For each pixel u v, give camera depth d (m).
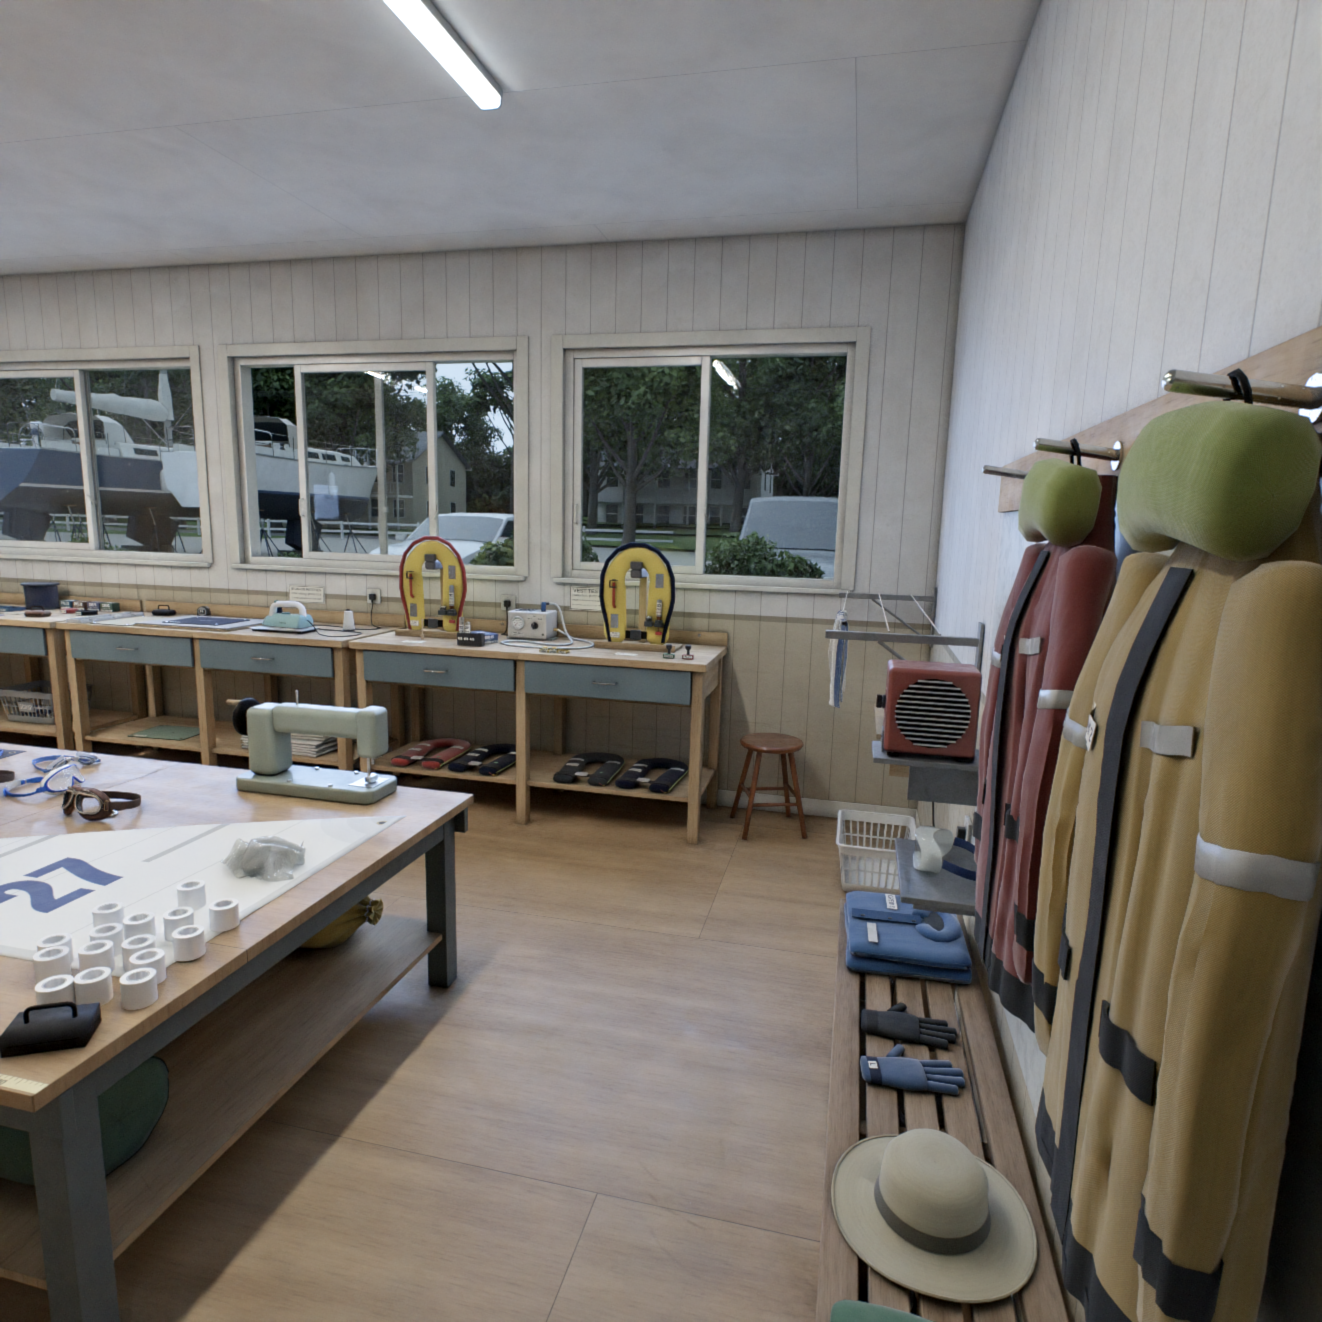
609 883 3.499
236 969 1.680
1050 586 1.151
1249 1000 0.525
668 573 4.064
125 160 3.342
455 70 2.493
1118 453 1.164
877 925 2.152
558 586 4.529
